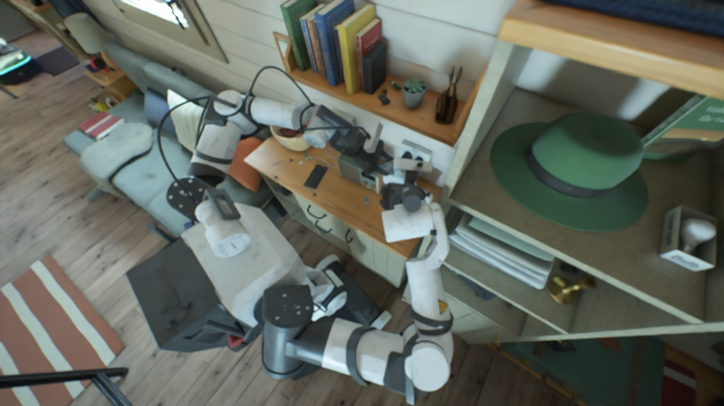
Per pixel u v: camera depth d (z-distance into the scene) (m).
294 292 0.536
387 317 1.571
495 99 0.390
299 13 0.835
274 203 1.902
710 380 1.135
